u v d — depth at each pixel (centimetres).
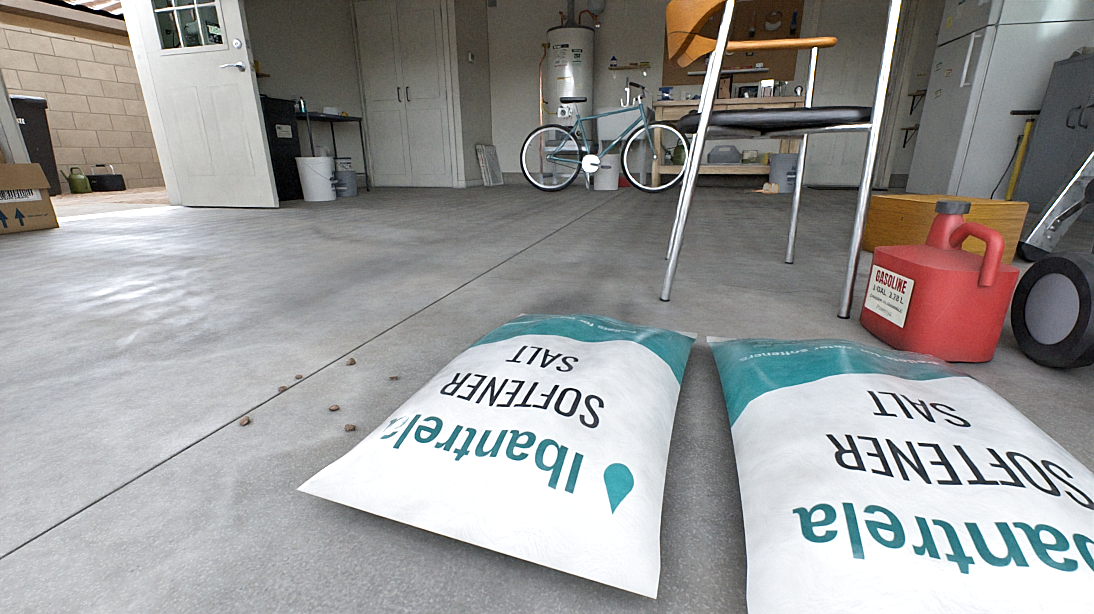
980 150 322.8
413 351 88.4
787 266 152.8
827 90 503.7
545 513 41.5
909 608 32.4
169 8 311.6
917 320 81.6
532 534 40.4
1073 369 78.4
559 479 43.1
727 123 103.5
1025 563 32.6
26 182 241.9
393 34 512.4
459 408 51.7
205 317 108.2
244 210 334.2
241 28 302.9
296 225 256.0
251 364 83.3
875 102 90.2
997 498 36.5
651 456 47.3
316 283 136.9
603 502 41.4
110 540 44.7
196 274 149.0
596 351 61.9
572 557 38.2
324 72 489.1
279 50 433.4
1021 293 85.1
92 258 175.3
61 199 456.7
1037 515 34.9
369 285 134.2
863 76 491.0
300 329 100.2
